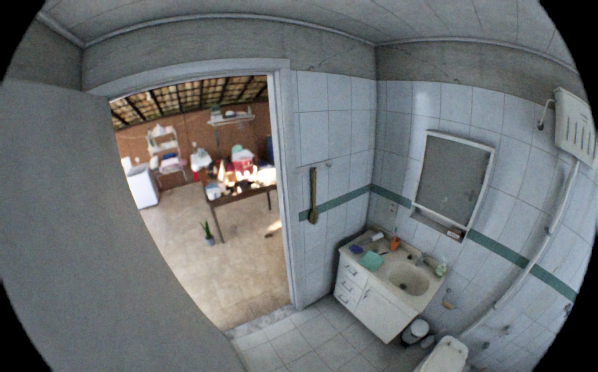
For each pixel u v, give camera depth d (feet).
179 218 10.985
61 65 0.560
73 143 0.754
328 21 2.358
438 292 3.311
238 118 16.163
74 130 0.761
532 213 1.268
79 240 0.656
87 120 0.982
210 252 8.210
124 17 0.929
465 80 2.017
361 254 4.266
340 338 4.272
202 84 10.124
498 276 1.858
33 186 0.278
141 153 12.485
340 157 3.868
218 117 14.497
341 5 1.753
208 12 1.648
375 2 1.518
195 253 8.091
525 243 1.366
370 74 3.592
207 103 14.523
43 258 0.248
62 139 0.595
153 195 12.336
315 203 3.799
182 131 13.922
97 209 1.039
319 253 4.666
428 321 3.535
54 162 0.502
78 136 0.831
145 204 12.124
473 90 1.943
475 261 2.441
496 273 1.919
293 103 2.906
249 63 2.288
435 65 2.411
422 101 2.956
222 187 8.303
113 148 1.649
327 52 2.884
